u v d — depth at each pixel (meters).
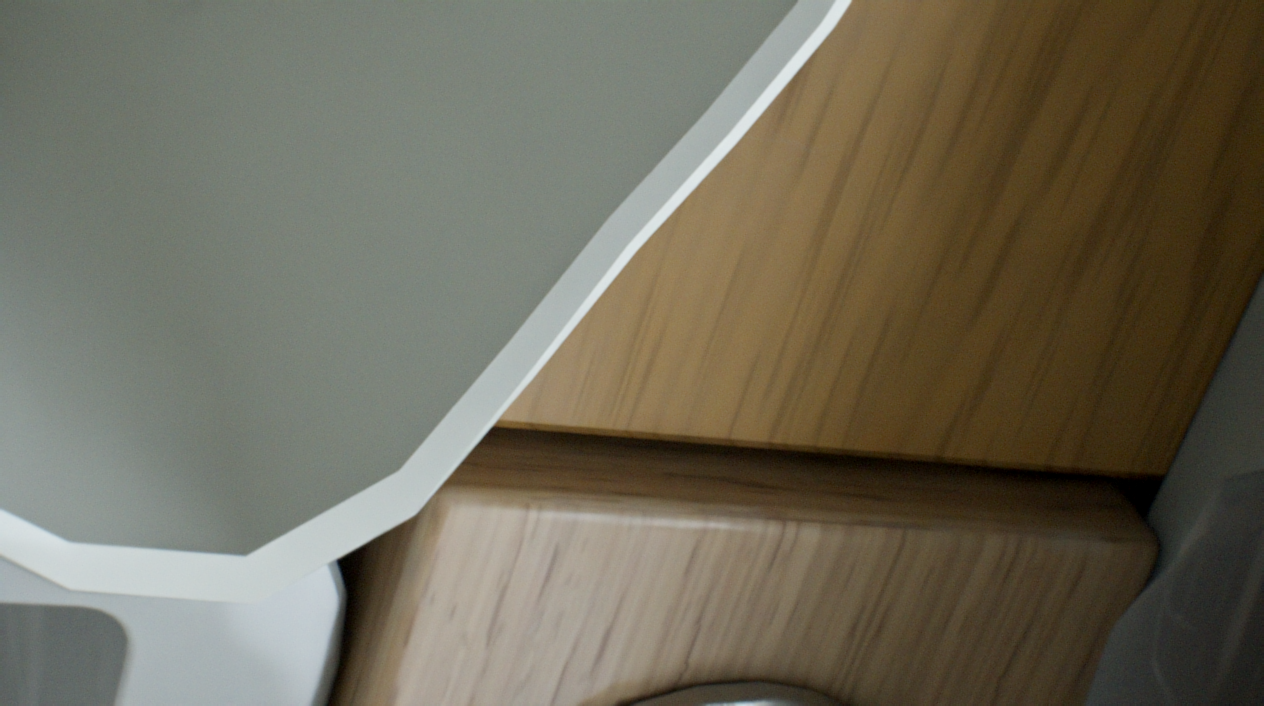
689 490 0.310
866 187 0.298
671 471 0.313
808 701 0.325
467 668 0.308
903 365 0.316
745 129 0.142
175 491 0.150
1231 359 0.329
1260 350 0.324
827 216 0.299
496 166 0.154
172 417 0.155
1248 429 0.324
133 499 0.148
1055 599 0.334
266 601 0.306
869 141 0.295
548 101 0.152
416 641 0.303
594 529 0.302
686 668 0.320
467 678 0.309
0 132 0.171
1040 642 0.338
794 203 0.296
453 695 0.310
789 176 0.294
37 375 0.153
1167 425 0.336
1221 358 0.331
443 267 0.153
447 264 0.153
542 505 0.299
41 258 0.162
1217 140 0.311
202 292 0.165
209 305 0.163
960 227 0.306
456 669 0.308
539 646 0.310
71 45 0.182
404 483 0.148
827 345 0.310
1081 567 0.332
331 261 0.162
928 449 0.325
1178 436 0.338
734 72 0.140
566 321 0.144
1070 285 0.317
